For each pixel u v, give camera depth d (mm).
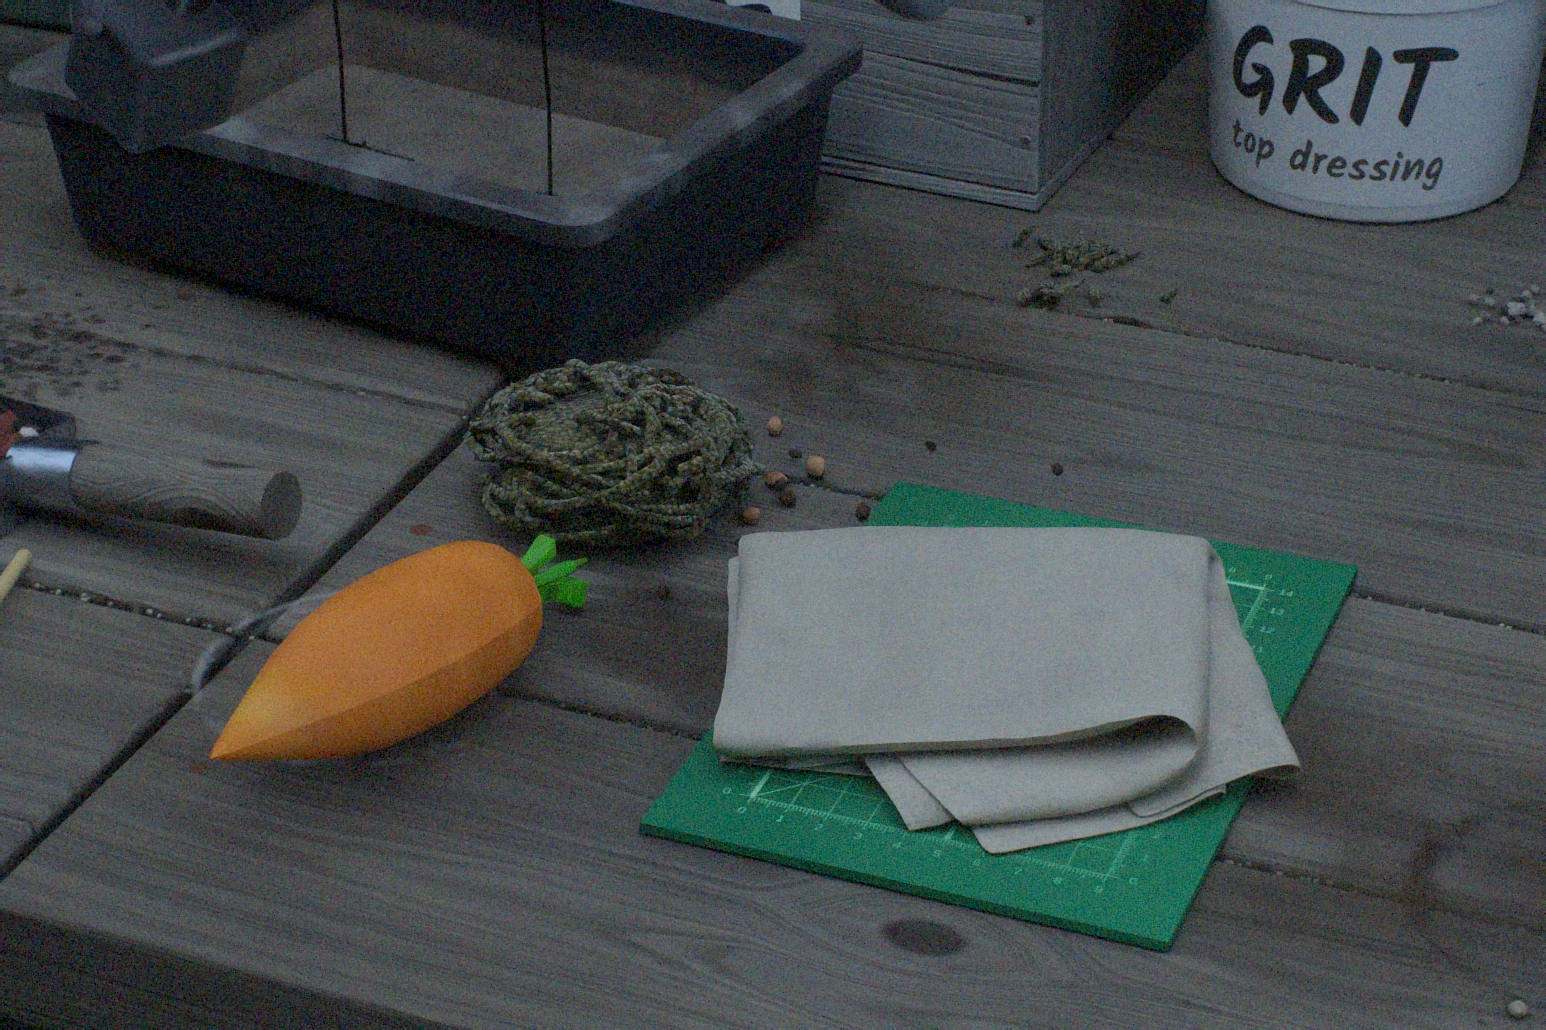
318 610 877
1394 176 1148
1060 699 867
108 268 1133
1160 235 1154
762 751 867
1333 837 860
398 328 1096
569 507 961
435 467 1034
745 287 1121
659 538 985
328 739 855
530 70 1187
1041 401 1055
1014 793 853
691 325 1098
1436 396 1057
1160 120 1233
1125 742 866
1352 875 844
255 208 1081
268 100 1198
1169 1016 799
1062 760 862
